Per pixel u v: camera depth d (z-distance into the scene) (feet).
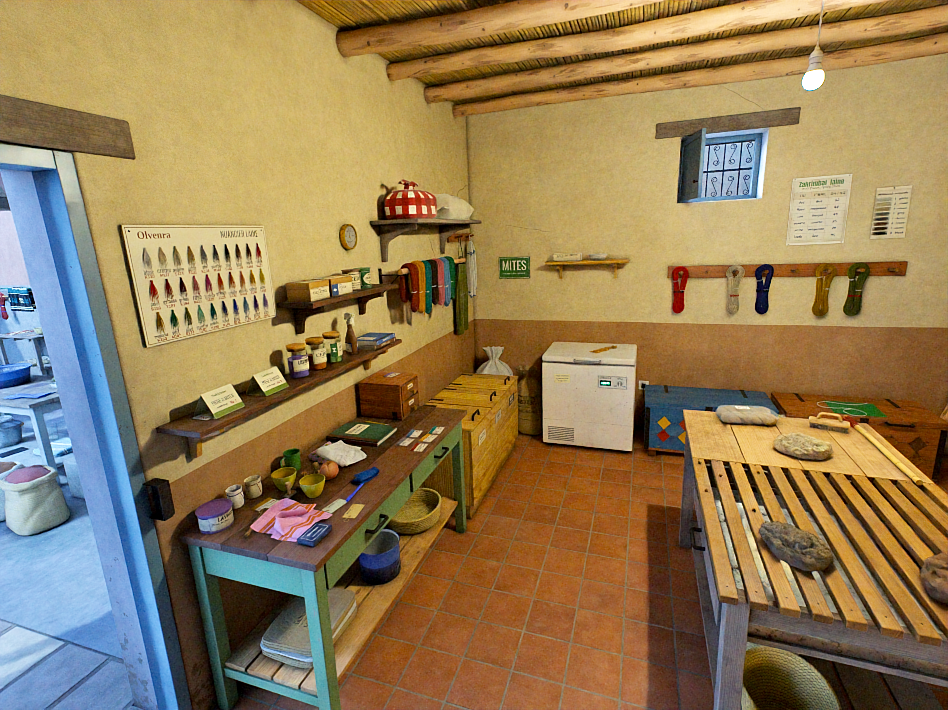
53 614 8.365
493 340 15.806
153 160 5.416
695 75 11.325
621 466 12.554
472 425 10.159
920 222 11.554
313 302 7.124
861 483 6.262
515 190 14.452
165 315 5.573
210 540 5.736
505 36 9.140
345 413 9.117
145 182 5.341
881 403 11.958
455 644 7.349
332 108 8.390
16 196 5.060
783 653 5.574
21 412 12.386
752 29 9.362
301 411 7.933
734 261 12.992
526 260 14.809
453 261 12.002
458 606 8.081
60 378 5.535
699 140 11.726
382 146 9.991
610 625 7.579
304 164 7.768
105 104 4.937
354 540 6.070
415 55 9.864
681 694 6.447
